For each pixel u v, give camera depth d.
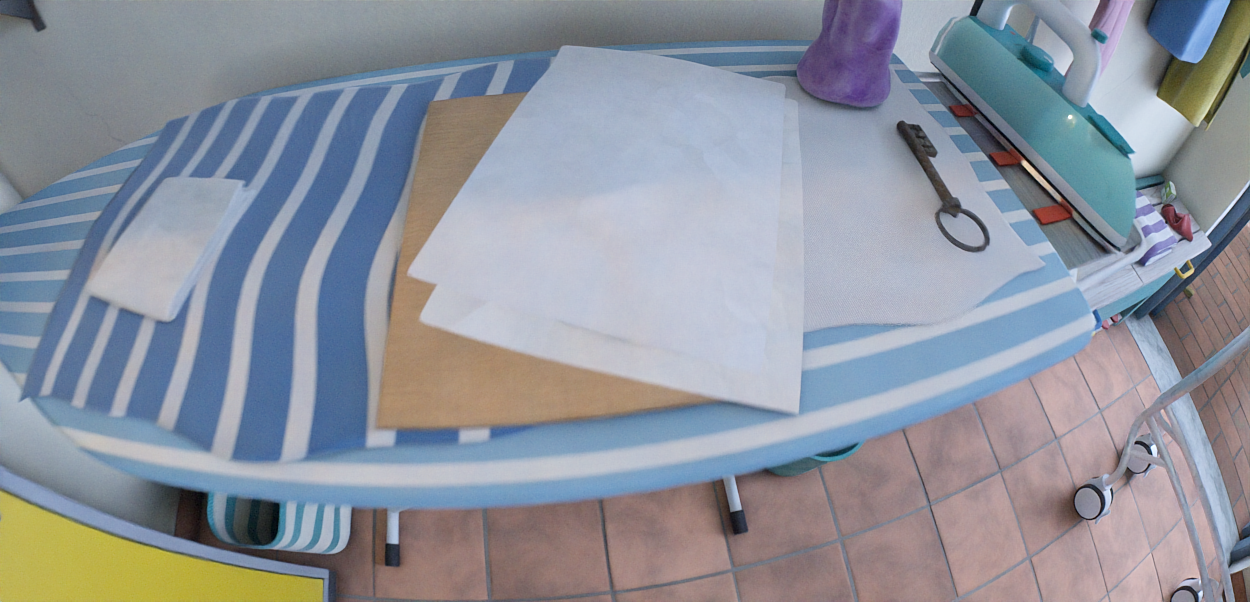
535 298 0.279
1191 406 0.811
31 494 0.219
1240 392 0.754
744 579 0.802
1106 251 0.306
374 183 0.351
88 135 0.465
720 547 0.852
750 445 0.224
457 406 0.234
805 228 0.315
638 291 0.279
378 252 0.308
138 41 0.401
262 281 0.289
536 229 0.314
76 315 0.256
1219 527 0.490
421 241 0.309
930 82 0.475
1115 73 0.611
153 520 0.665
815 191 0.340
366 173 0.359
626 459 0.222
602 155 0.360
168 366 0.240
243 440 0.215
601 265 0.293
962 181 0.346
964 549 0.763
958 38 0.437
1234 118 0.630
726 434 0.228
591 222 0.316
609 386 0.242
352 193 0.345
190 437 0.211
